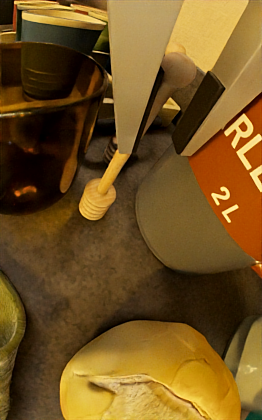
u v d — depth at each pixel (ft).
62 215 0.382
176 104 0.645
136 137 0.170
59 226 0.369
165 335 0.227
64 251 0.352
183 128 0.182
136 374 0.166
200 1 0.392
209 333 0.408
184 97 0.666
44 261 0.326
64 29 0.233
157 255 0.443
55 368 0.241
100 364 0.183
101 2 0.786
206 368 0.177
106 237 0.406
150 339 0.221
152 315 0.371
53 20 0.203
